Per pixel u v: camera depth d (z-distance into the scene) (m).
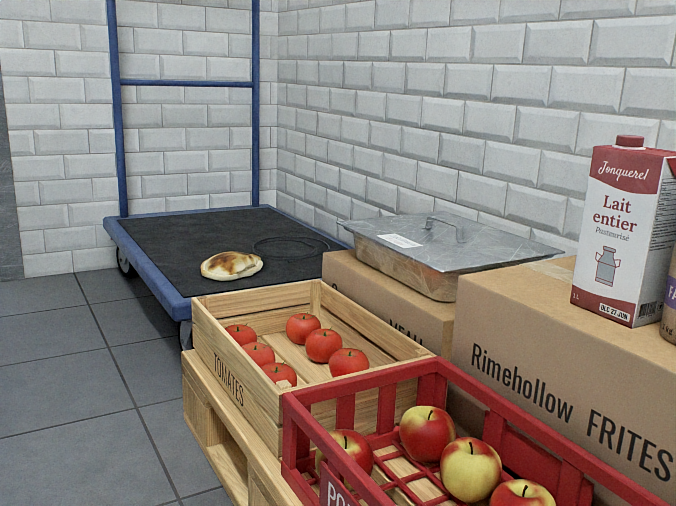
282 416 0.806
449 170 1.384
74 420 1.162
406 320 0.990
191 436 1.127
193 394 1.091
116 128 1.793
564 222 1.121
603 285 0.723
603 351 0.669
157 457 1.063
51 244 1.903
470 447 0.763
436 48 1.377
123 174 1.835
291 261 1.500
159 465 1.042
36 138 1.804
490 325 0.817
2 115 1.739
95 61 1.827
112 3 1.699
